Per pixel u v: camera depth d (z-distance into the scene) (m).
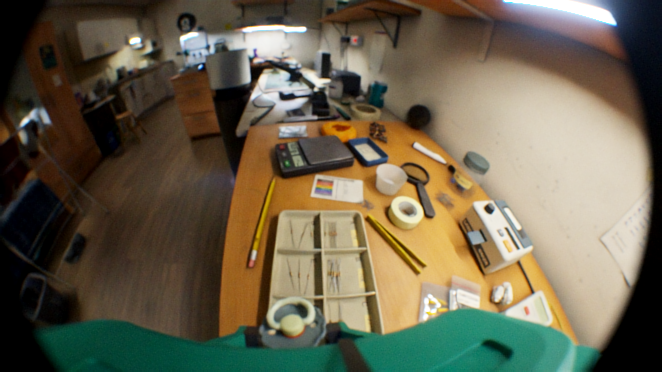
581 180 0.125
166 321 0.587
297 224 0.264
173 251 0.896
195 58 1.632
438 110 0.486
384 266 0.223
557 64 0.127
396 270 0.218
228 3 1.320
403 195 0.325
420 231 0.266
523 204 0.251
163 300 0.664
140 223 0.991
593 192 0.101
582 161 0.121
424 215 0.288
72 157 0.977
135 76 2.044
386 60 0.708
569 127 0.138
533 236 0.221
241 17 1.472
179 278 0.782
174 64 3.208
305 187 0.328
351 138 0.451
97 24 0.956
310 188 0.327
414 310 0.176
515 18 0.152
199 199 1.233
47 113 0.559
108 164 1.476
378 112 0.621
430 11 0.387
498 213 0.220
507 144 0.283
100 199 1.069
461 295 0.170
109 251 0.759
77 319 0.332
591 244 0.095
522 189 0.254
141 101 2.340
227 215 1.153
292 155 0.365
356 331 0.086
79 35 0.736
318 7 1.560
